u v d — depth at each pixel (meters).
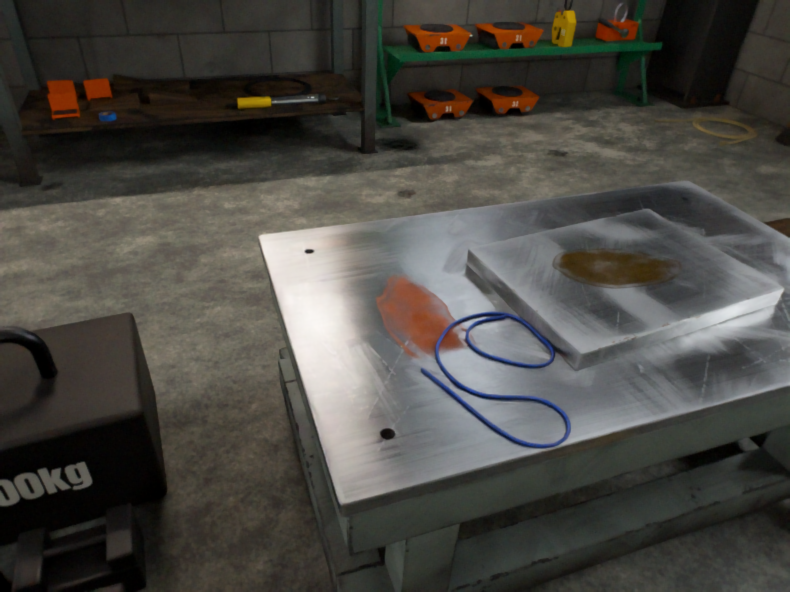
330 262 1.048
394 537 0.739
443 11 2.980
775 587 1.036
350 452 0.703
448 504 0.737
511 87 3.159
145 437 1.031
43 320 1.564
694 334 0.917
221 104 2.445
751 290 0.966
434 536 0.772
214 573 1.018
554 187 2.383
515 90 3.114
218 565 1.030
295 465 1.211
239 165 2.442
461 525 1.112
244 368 1.442
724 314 0.935
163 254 1.855
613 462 0.817
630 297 0.936
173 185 2.263
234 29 2.712
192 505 1.125
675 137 2.926
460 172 2.470
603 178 2.476
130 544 0.939
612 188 2.396
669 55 3.553
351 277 1.011
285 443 1.257
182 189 2.238
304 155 2.556
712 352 0.883
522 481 0.765
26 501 1.004
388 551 0.874
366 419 0.747
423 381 0.808
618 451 0.804
